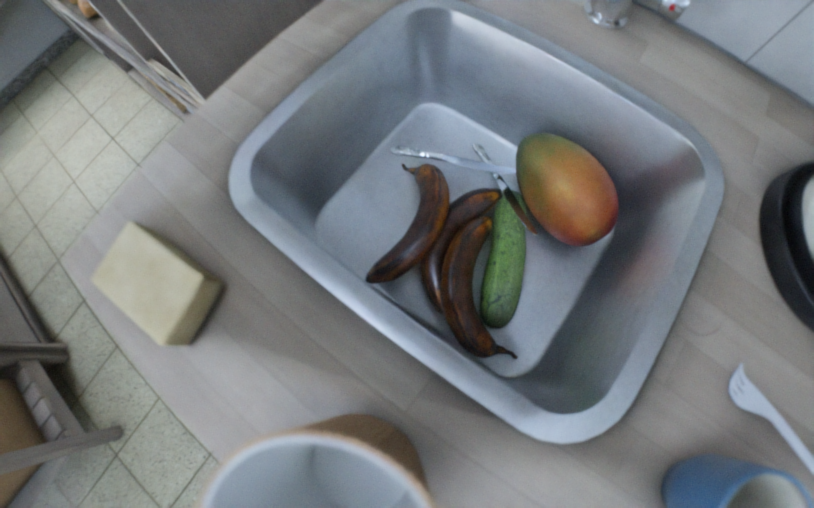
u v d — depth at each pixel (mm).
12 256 1231
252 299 241
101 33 873
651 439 202
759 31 270
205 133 288
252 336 233
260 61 312
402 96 422
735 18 277
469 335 333
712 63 302
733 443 197
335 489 198
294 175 342
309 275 245
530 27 316
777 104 285
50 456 743
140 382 1062
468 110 447
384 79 367
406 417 215
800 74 272
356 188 437
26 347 943
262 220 255
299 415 216
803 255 210
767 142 271
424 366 225
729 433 199
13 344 900
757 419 201
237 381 223
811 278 206
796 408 201
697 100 286
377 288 397
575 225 328
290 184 343
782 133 274
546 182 330
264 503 145
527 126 401
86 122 1444
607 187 319
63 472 960
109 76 1537
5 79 1474
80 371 1074
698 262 235
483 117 440
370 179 440
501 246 366
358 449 112
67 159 1379
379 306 234
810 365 209
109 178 1329
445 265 353
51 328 1126
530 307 387
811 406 200
